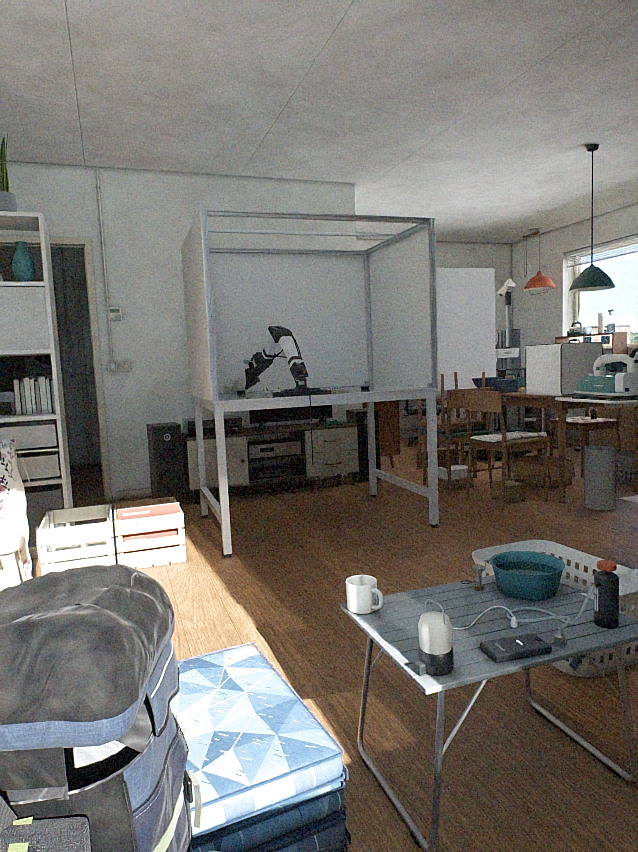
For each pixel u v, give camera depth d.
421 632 1.186
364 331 4.396
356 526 3.710
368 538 3.446
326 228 5.185
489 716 1.691
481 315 5.301
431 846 1.205
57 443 3.364
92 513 3.406
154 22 2.684
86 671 0.593
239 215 3.063
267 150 4.338
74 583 0.768
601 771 1.450
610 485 3.818
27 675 0.587
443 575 2.806
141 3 2.542
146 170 4.652
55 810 0.602
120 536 3.058
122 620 0.680
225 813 1.043
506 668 1.192
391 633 1.367
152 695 0.668
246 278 4.083
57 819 0.588
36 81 3.174
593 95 3.651
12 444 2.749
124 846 0.630
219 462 3.149
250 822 1.079
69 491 3.522
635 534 3.302
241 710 1.303
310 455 4.760
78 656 0.599
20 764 0.592
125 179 4.607
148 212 4.683
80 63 3.010
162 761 0.711
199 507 4.405
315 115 3.765
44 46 2.840
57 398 3.305
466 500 4.259
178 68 3.103
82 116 3.630
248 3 2.575
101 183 4.552
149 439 4.552
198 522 3.975
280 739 1.195
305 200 5.101
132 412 4.769
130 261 4.669
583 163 4.956
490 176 5.201
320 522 3.840
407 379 3.891
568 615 1.421
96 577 0.783
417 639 1.333
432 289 3.454
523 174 5.185
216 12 2.630
